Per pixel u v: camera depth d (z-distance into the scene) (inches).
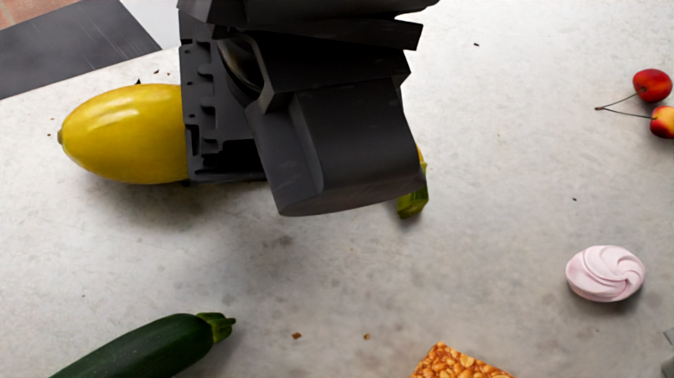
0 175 24.92
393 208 25.88
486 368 23.77
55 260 24.20
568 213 26.45
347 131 15.60
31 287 23.85
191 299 24.22
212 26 15.44
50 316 23.61
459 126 27.13
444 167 26.56
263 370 23.72
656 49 29.04
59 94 26.05
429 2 15.04
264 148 16.75
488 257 25.64
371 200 17.60
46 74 51.49
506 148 27.03
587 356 24.86
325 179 15.48
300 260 24.98
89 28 52.93
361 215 25.69
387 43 15.65
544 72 28.20
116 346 22.07
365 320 24.55
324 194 16.01
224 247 24.88
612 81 28.37
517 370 24.49
